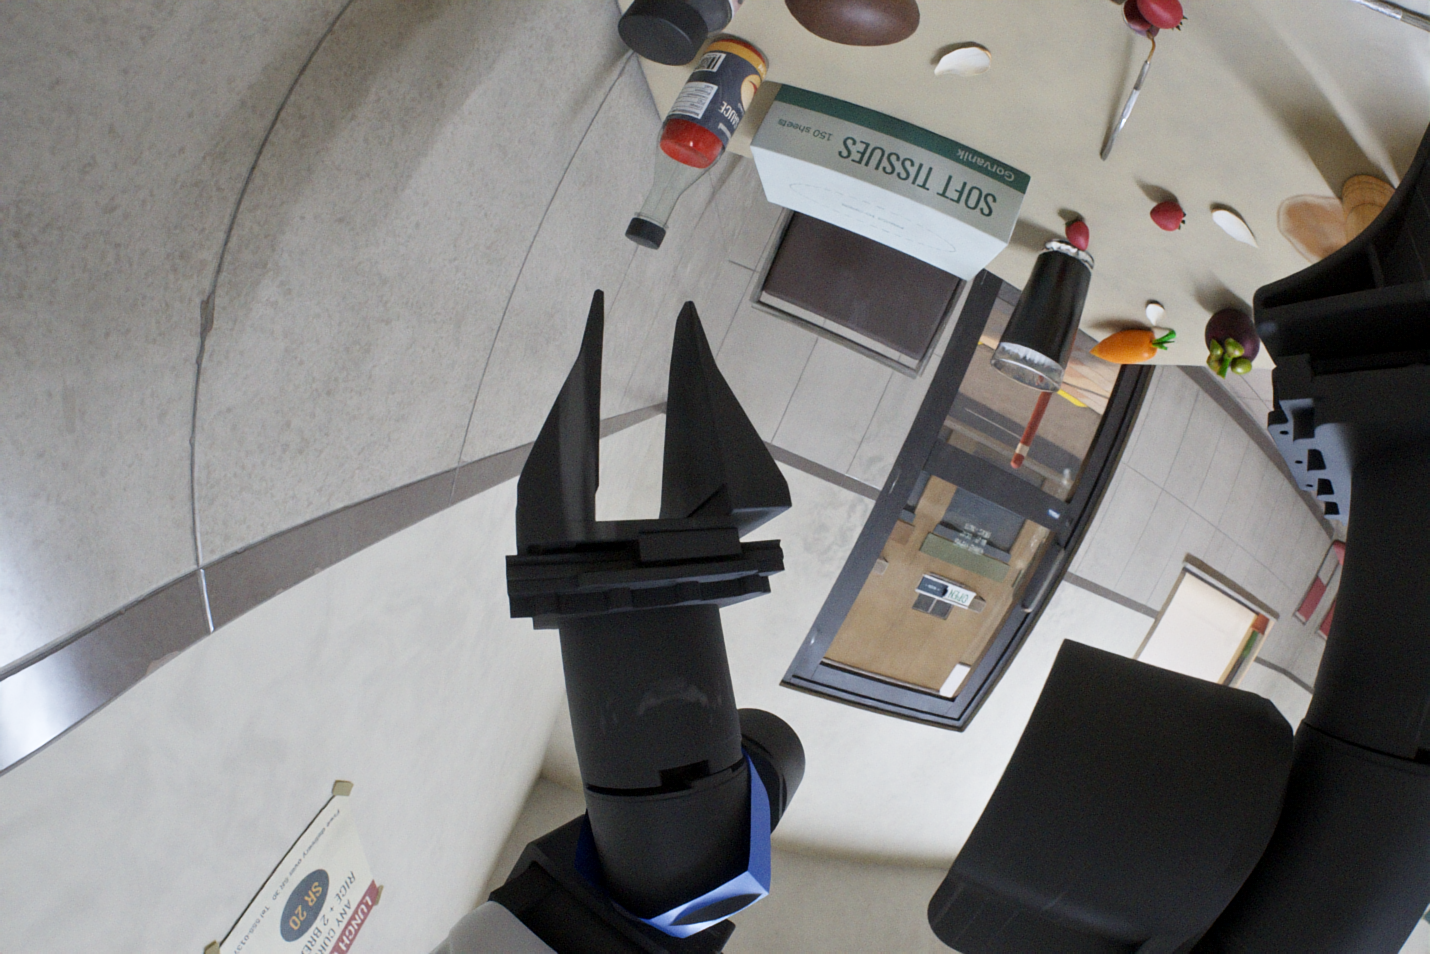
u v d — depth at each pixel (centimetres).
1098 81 17.5
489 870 123.6
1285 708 192.8
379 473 30.1
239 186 9.7
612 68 34.1
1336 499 6.2
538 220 37.9
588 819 12.9
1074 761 5.4
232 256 11.2
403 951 40.8
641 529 12.0
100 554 5.4
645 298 84.3
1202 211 21.6
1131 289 38.1
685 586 12.8
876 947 154.8
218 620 14.8
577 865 11.1
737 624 182.1
